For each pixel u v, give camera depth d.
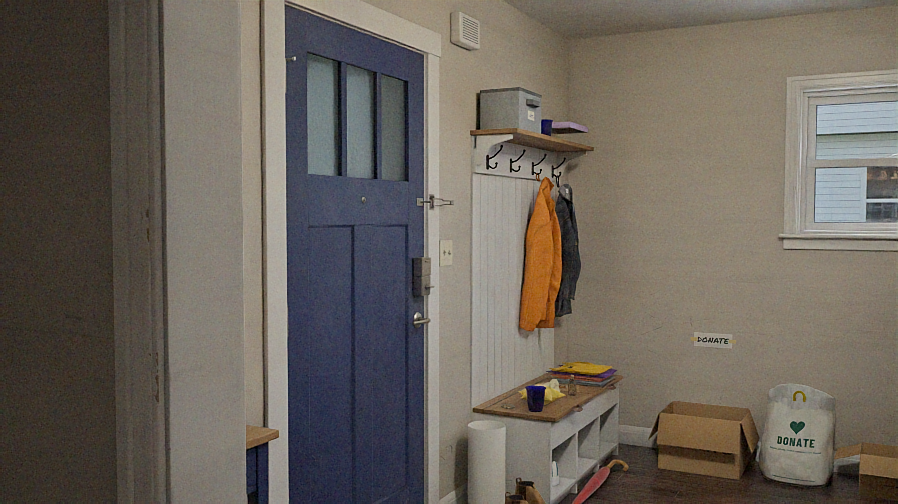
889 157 4.227
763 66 4.419
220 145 0.965
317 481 2.795
